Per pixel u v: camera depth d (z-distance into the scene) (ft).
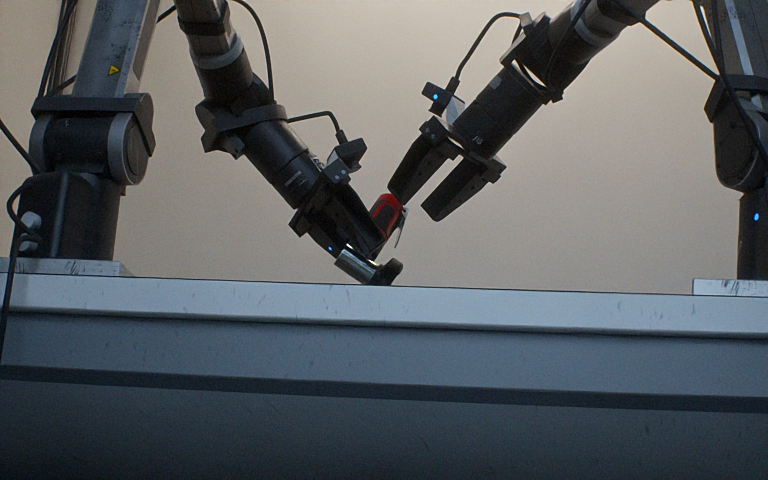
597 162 8.255
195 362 4.449
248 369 4.418
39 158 4.913
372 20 8.716
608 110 8.335
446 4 8.676
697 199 8.107
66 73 8.918
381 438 5.656
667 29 8.427
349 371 4.371
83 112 5.041
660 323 4.242
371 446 5.787
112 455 6.366
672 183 8.155
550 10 8.568
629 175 8.205
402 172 6.021
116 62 5.058
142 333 4.501
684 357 4.236
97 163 4.858
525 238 8.188
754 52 4.763
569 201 8.213
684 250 8.034
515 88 5.949
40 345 4.539
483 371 4.312
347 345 4.395
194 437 5.913
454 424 5.373
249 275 8.363
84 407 5.631
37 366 4.521
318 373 4.383
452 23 8.635
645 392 4.223
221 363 4.436
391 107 8.535
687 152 8.194
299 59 8.712
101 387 5.334
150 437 5.985
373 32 8.692
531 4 8.597
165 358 4.467
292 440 5.810
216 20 5.843
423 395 4.411
